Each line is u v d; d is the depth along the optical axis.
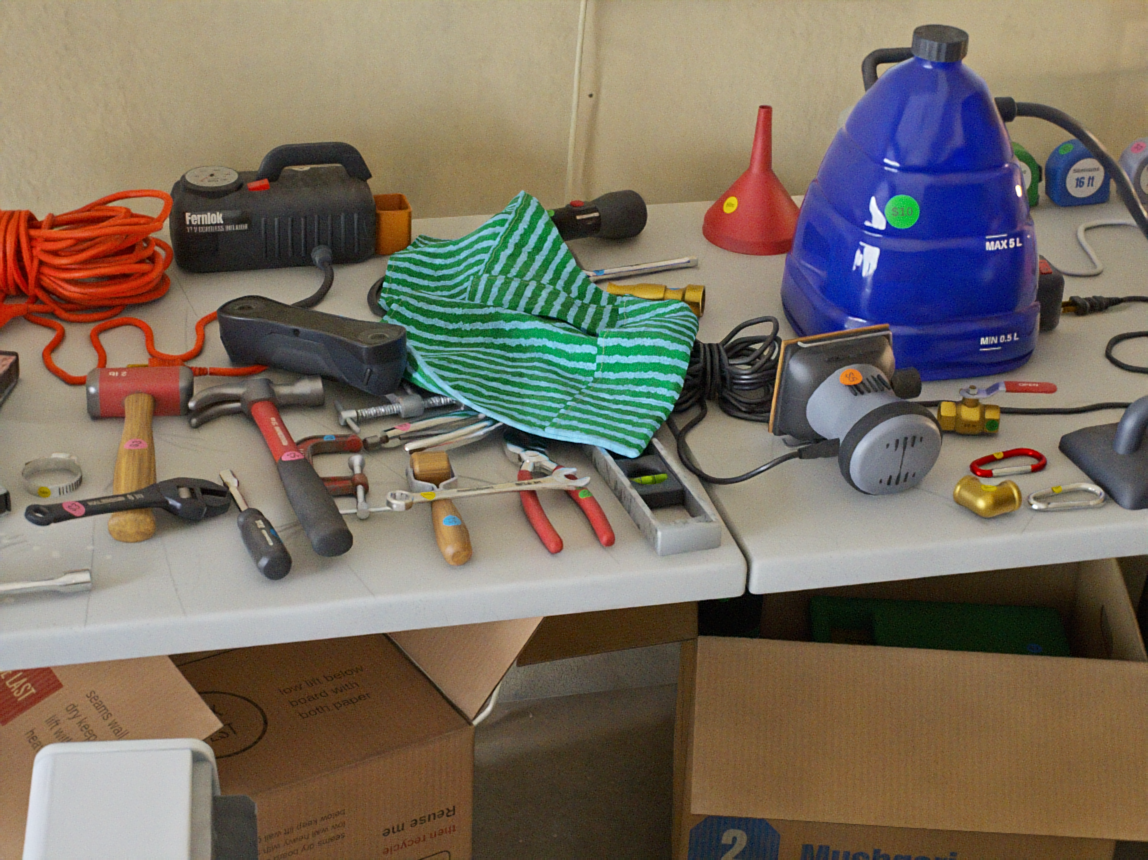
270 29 2.594
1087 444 2.208
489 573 2.006
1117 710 2.470
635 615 2.574
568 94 2.718
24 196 2.616
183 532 2.042
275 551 1.964
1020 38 2.827
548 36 2.678
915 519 2.114
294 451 2.105
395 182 2.718
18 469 2.124
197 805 1.769
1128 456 2.179
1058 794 2.427
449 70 2.668
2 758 2.212
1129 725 2.463
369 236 2.518
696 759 2.441
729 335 2.303
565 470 2.120
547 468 2.146
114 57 2.566
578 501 2.099
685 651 2.806
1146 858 2.881
